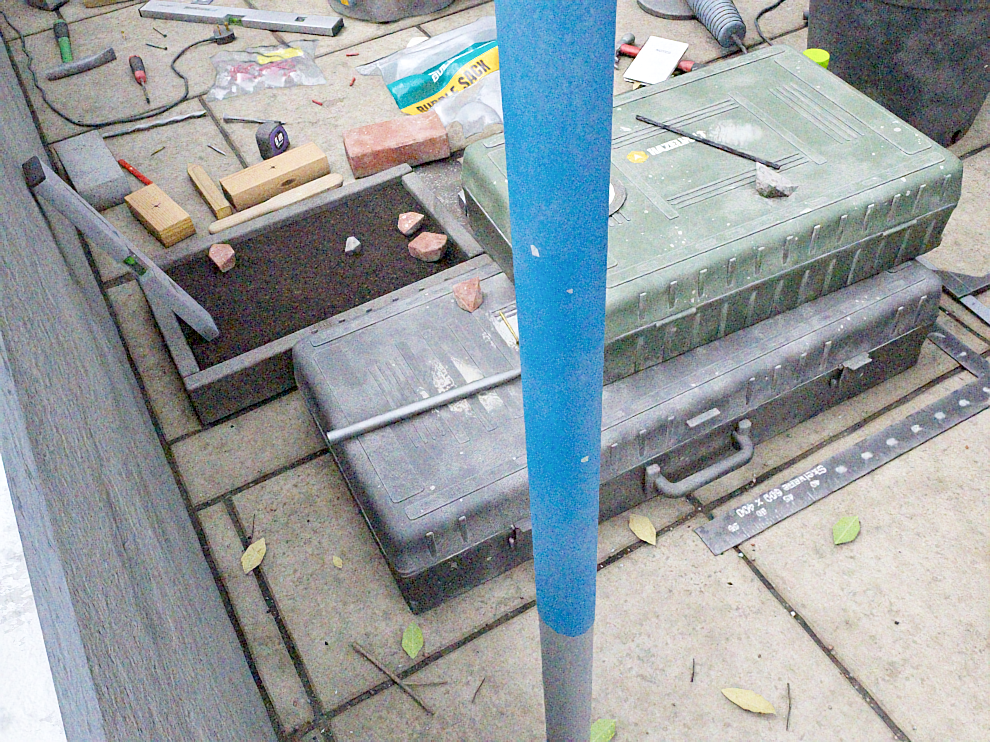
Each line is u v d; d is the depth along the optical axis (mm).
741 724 1125
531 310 391
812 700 1138
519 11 291
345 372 1303
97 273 1804
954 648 1171
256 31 2439
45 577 266
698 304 1210
